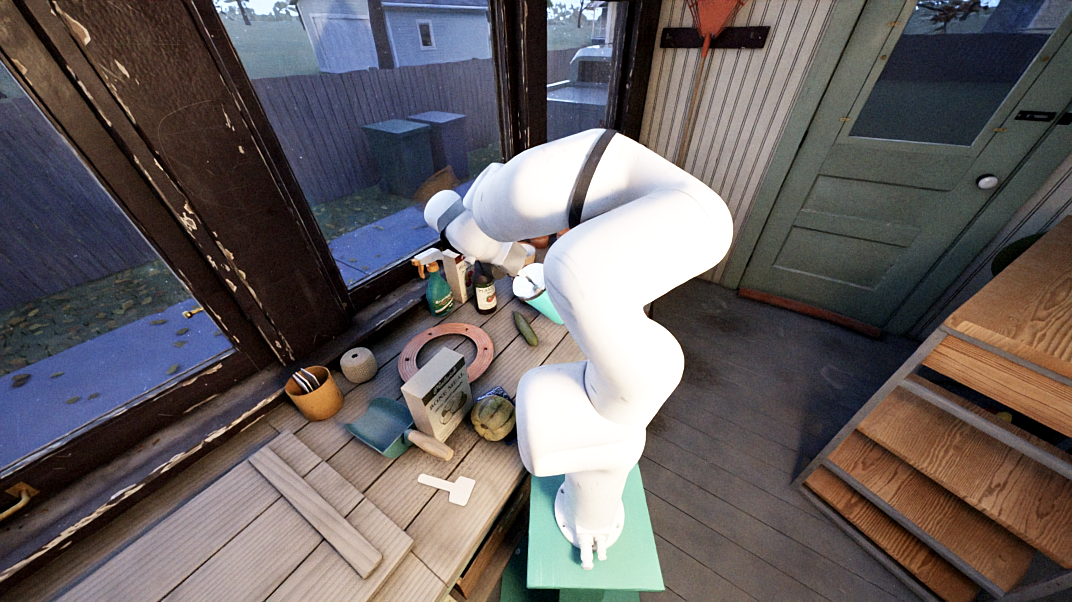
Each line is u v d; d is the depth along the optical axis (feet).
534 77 4.287
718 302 8.316
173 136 1.969
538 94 4.456
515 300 3.886
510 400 2.819
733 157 7.309
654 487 5.036
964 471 3.728
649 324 0.843
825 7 5.680
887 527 4.528
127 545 2.132
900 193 6.354
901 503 4.157
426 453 2.516
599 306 0.779
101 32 1.689
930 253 6.562
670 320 7.814
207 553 2.034
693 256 0.913
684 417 5.908
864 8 5.501
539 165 1.025
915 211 6.379
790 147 6.710
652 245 0.848
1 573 1.877
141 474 2.250
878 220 6.708
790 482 5.123
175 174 2.020
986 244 6.097
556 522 2.118
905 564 4.253
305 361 2.944
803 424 5.838
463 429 2.658
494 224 1.287
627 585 1.897
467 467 2.434
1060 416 2.882
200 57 1.961
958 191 5.986
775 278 8.136
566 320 0.860
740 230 7.970
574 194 1.039
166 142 1.955
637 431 1.245
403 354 3.164
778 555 4.450
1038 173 5.439
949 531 3.952
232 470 2.388
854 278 7.367
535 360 3.192
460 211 1.816
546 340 3.394
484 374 3.067
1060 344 2.813
